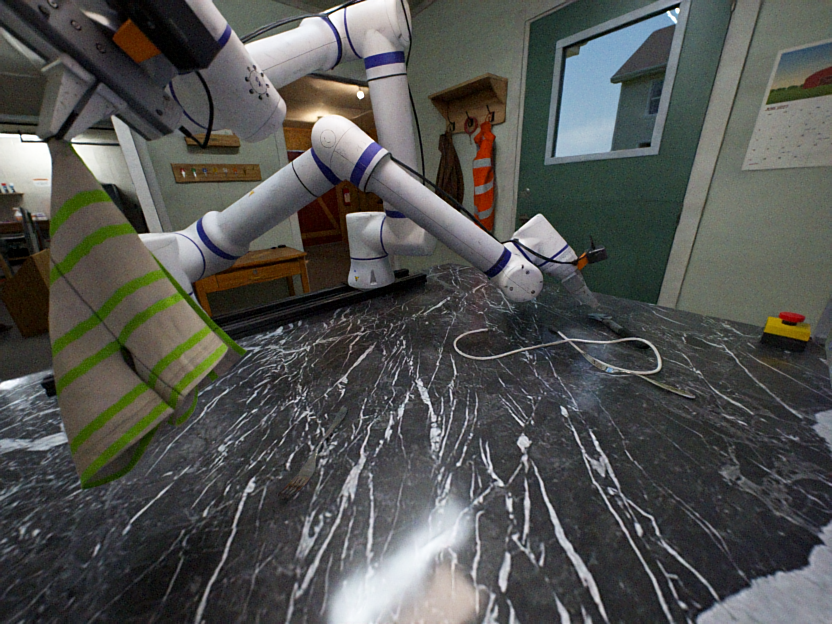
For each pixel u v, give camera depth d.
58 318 0.269
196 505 0.426
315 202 6.792
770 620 0.290
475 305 1.085
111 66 0.287
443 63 2.169
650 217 1.470
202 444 0.532
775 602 0.302
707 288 1.374
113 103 0.291
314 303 1.073
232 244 0.918
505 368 0.706
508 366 0.713
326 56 0.774
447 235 0.731
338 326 0.971
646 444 0.487
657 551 0.348
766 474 0.429
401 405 0.603
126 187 7.667
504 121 1.909
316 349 0.835
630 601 0.308
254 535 0.385
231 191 2.104
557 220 1.820
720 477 0.428
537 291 0.734
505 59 1.820
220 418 0.592
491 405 0.590
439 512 0.401
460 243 0.734
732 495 0.404
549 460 0.468
